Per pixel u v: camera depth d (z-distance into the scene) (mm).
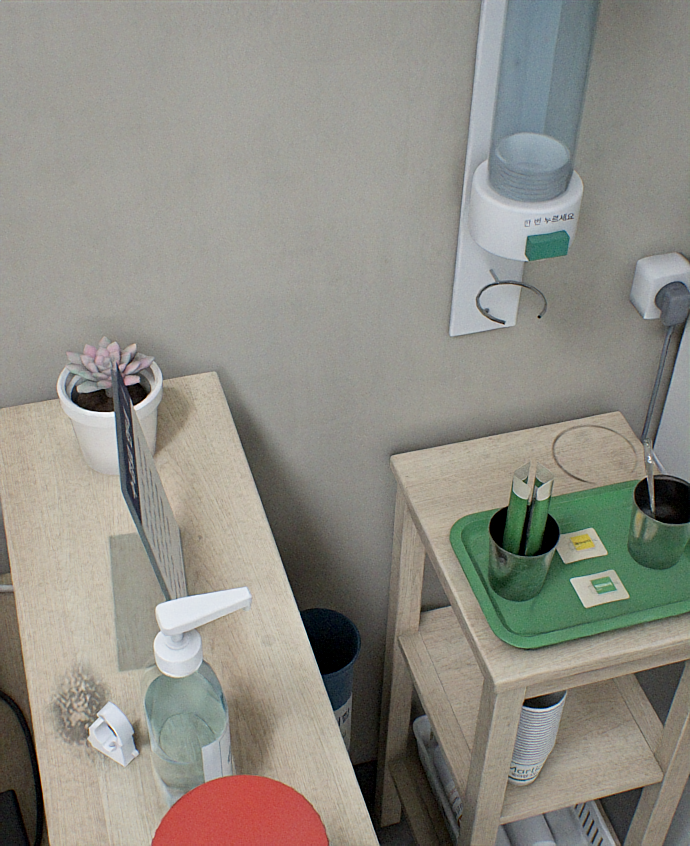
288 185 1244
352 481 1558
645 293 1445
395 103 1217
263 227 1268
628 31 1239
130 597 1088
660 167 1366
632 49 1254
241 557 1123
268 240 1281
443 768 1831
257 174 1225
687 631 1326
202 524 1151
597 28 1227
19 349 1281
